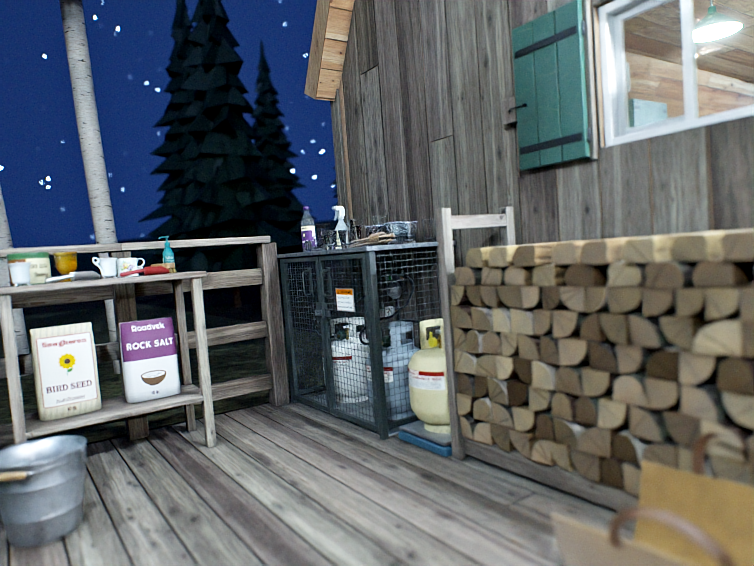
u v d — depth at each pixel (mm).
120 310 2717
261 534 1707
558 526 1207
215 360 4918
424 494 1899
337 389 3064
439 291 2843
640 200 1922
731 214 1689
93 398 2407
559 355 1735
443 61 2662
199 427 2881
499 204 2454
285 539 1666
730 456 1356
